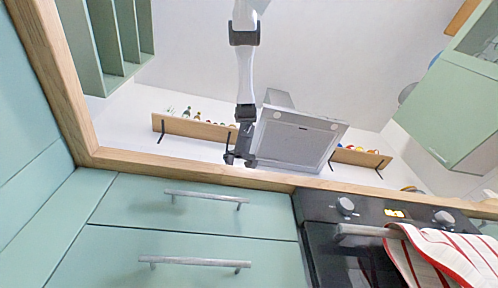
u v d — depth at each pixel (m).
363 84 2.098
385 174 1.854
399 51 1.902
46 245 0.358
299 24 1.731
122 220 0.422
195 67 1.928
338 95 2.168
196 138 1.578
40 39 0.321
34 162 0.375
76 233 0.384
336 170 1.717
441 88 1.562
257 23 0.548
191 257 0.364
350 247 0.458
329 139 1.381
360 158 1.783
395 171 1.936
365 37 1.814
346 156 1.761
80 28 0.804
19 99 0.329
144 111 1.688
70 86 0.381
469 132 1.342
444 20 1.751
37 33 0.315
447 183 1.708
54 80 0.362
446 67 1.551
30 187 0.375
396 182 1.800
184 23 1.696
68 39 0.827
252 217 0.503
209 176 0.538
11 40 0.303
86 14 0.778
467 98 1.384
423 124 1.655
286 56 1.894
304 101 2.199
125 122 1.527
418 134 1.683
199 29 1.728
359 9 1.677
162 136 1.503
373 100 2.221
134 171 0.516
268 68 1.959
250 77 0.662
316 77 2.033
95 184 0.468
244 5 0.467
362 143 2.207
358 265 0.430
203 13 1.656
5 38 0.295
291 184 0.572
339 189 0.603
